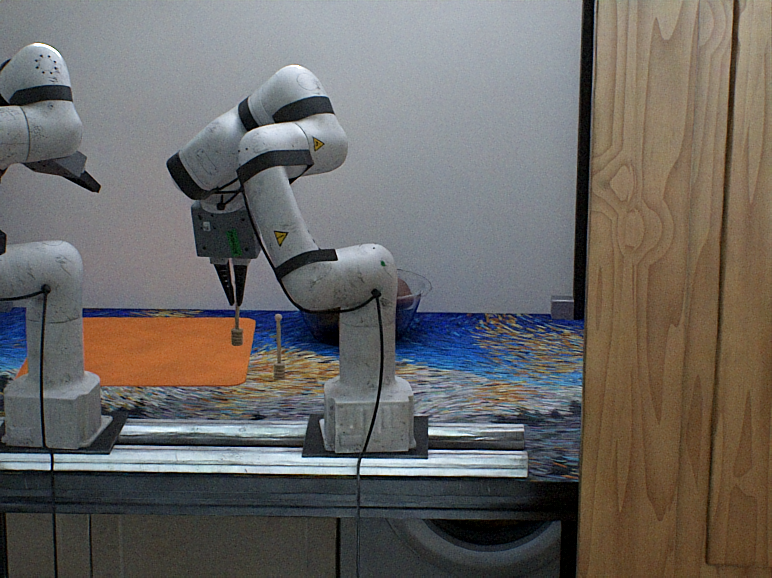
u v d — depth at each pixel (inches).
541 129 137.53
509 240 139.64
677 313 80.62
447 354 130.72
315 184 138.96
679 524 83.47
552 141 137.73
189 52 136.78
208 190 114.38
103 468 107.97
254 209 105.84
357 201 139.20
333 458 107.48
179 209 139.68
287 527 153.24
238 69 137.00
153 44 136.70
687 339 81.37
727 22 77.95
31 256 106.19
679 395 81.51
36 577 155.35
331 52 136.52
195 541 153.92
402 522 151.01
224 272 120.84
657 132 78.74
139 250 140.53
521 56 136.25
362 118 137.66
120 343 132.57
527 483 107.06
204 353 130.36
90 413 108.26
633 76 78.21
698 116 78.97
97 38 136.69
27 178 139.39
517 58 136.30
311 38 136.31
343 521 153.20
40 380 104.06
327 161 108.19
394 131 137.84
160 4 135.97
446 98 137.14
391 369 108.39
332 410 107.28
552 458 110.64
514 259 139.99
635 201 79.50
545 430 115.44
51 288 106.87
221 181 115.44
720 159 79.37
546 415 118.19
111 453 107.73
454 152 138.11
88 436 108.17
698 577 84.05
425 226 139.54
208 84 137.32
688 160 78.97
